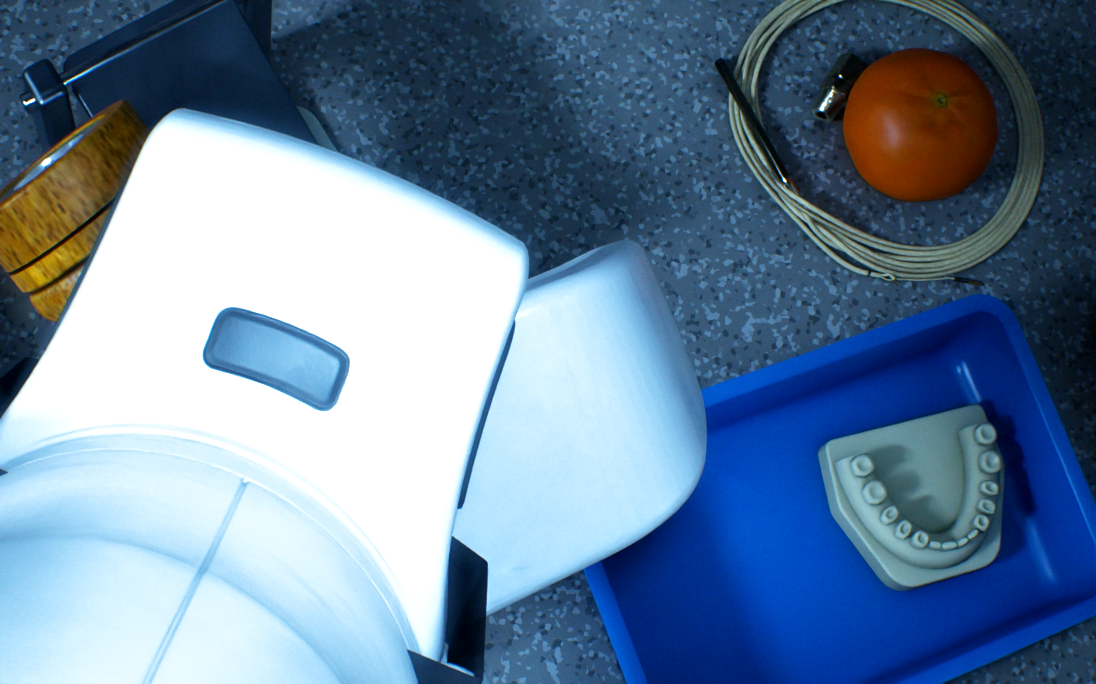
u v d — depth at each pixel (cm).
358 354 27.1
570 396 33.0
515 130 73.0
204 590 21.0
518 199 72.1
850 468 68.3
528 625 67.3
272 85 63.3
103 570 20.4
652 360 34.1
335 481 26.9
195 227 26.9
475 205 71.8
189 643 19.4
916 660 68.3
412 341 27.2
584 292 33.1
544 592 67.8
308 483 26.7
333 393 26.9
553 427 33.1
